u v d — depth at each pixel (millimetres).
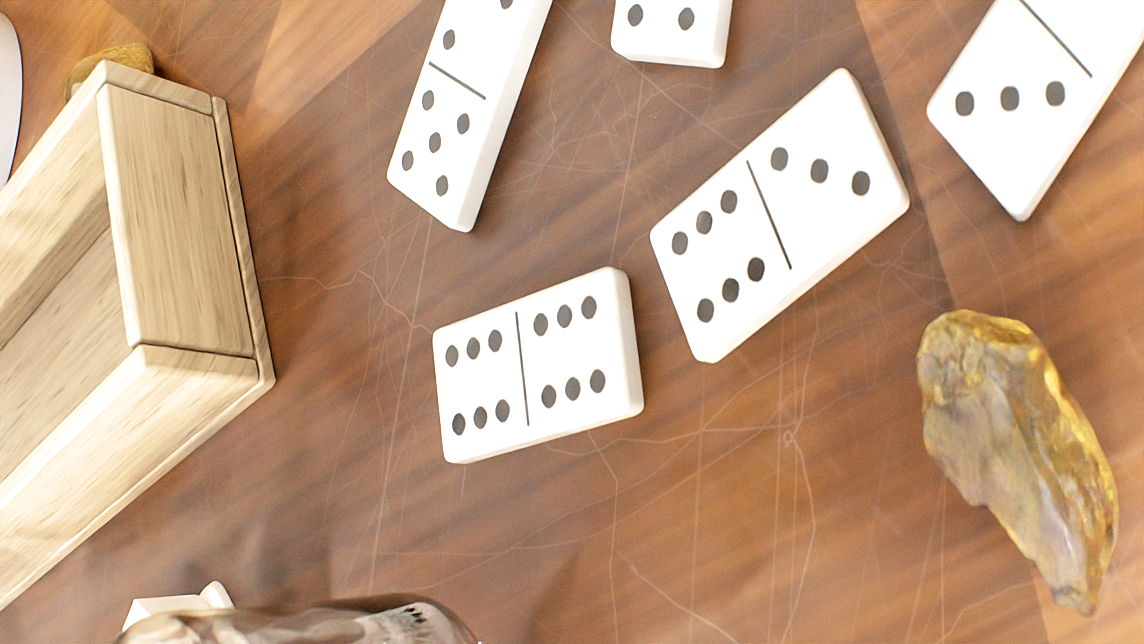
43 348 348
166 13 335
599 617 236
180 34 330
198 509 307
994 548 193
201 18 324
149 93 288
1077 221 190
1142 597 178
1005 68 191
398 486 268
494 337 245
